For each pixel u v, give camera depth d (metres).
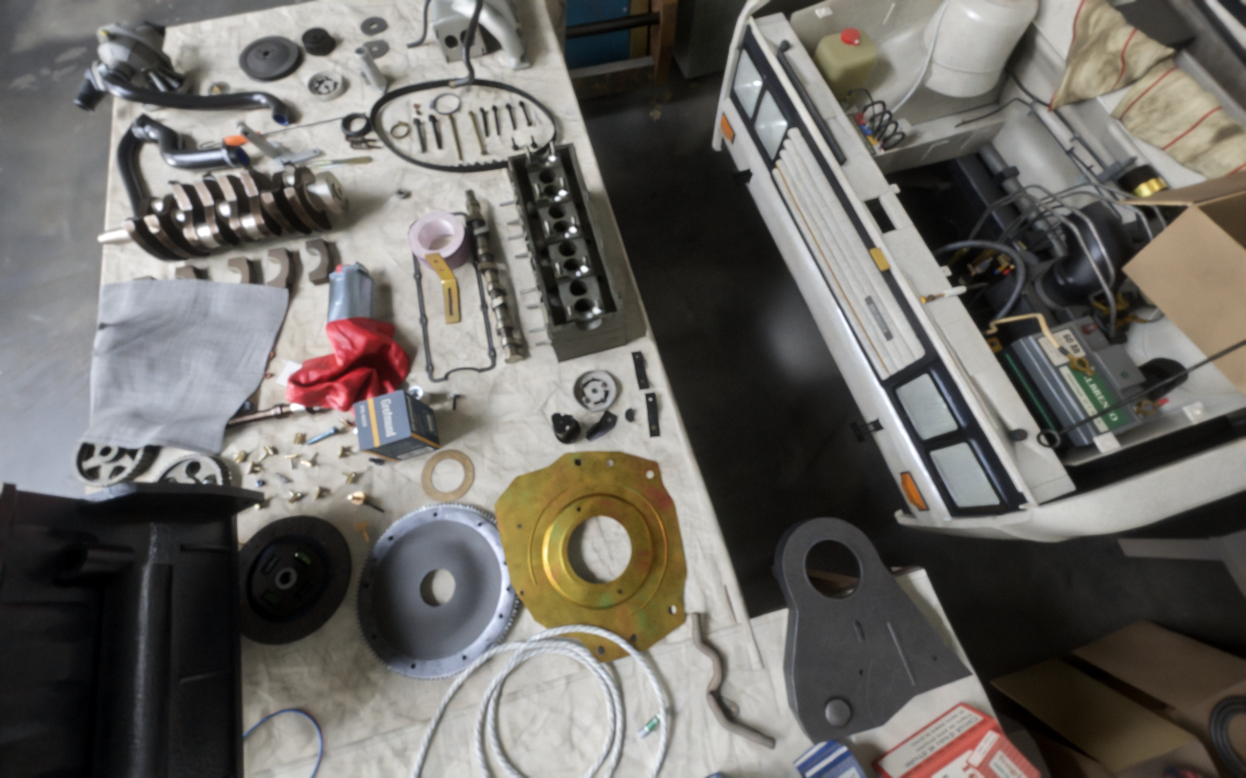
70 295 1.835
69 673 0.519
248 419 0.848
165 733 0.542
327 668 0.753
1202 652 1.314
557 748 0.719
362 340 0.840
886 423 1.171
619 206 1.963
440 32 1.084
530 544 0.791
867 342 1.153
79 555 0.561
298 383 0.805
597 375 0.902
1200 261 0.847
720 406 1.698
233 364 0.909
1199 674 1.258
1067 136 1.362
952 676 0.708
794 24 1.238
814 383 1.725
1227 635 1.470
